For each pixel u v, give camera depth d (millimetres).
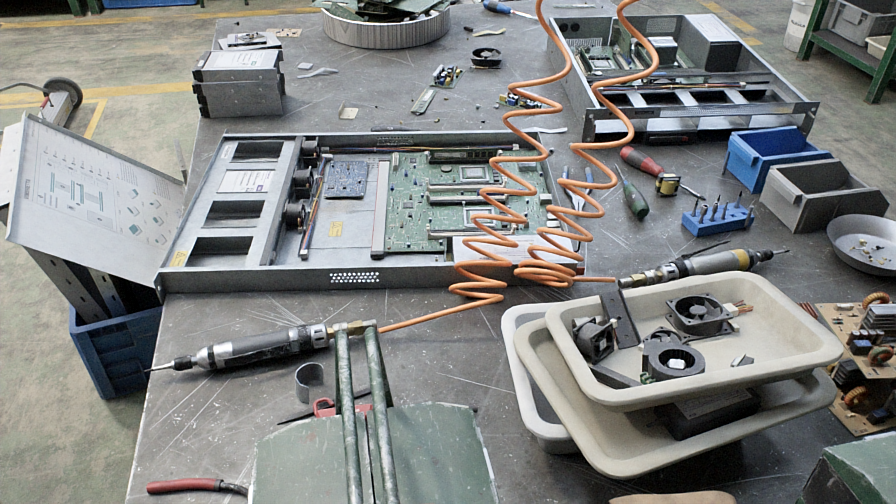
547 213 1200
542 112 956
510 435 840
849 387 901
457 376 916
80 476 1781
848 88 3687
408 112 1544
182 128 3309
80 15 4515
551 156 1387
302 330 930
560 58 1675
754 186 1266
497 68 1740
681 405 740
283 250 1134
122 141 3202
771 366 713
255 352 900
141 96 3588
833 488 602
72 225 1710
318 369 898
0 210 1643
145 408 873
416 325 994
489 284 966
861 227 1149
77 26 4395
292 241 1154
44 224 1639
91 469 1797
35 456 1830
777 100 1510
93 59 3973
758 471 802
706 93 1530
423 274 1045
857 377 897
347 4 1904
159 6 4718
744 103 1443
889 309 837
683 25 1809
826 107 3506
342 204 1239
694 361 755
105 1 4623
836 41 3758
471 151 1332
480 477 575
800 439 838
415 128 1433
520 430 846
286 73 1713
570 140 1441
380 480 556
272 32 1932
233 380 910
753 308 862
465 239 996
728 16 4597
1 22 4434
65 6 4696
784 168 1210
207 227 1128
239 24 1989
